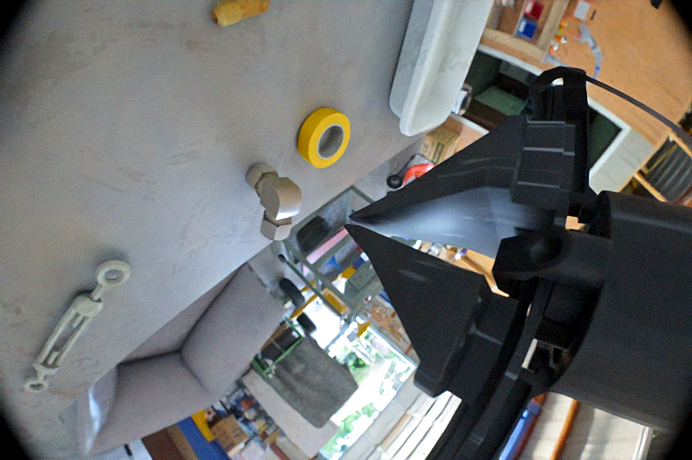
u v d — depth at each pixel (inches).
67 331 4.48
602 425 48.87
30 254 2.93
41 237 3.12
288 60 6.16
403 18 8.20
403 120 10.79
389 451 152.88
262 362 101.84
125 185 4.62
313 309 151.60
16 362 2.66
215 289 31.99
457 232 3.11
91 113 3.11
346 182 13.76
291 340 104.42
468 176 2.19
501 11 62.43
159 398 23.46
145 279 6.58
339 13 6.13
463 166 2.33
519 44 56.67
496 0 53.96
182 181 5.98
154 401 22.58
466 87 56.99
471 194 2.14
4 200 2.01
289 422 110.24
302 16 5.41
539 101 2.91
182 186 6.07
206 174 6.52
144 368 24.37
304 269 88.53
